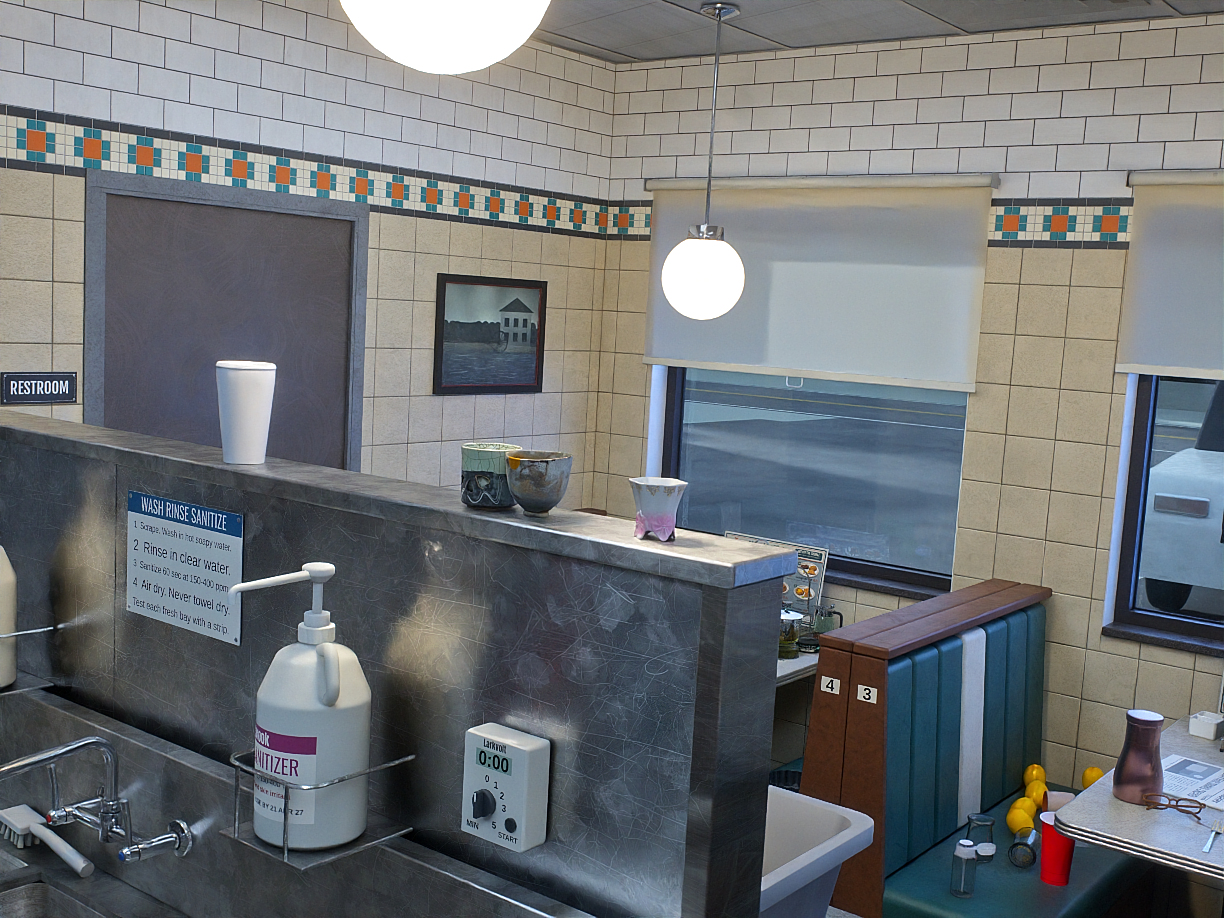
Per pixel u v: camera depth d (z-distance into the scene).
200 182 3.642
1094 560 4.014
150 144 3.516
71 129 3.340
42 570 2.370
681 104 4.826
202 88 3.620
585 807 1.627
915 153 4.286
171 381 3.664
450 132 4.366
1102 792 3.154
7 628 2.305
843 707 3.265
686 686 1.523
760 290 4.643
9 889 2.130
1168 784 3.216
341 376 4.138
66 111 3.324
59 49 3.291
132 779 2.115
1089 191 3.958
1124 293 3.892
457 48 1.717
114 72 3.413
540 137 4.712
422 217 4.312
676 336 4.872
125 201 3.492
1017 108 4.075
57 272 3.354
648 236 4.950
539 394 4.870
